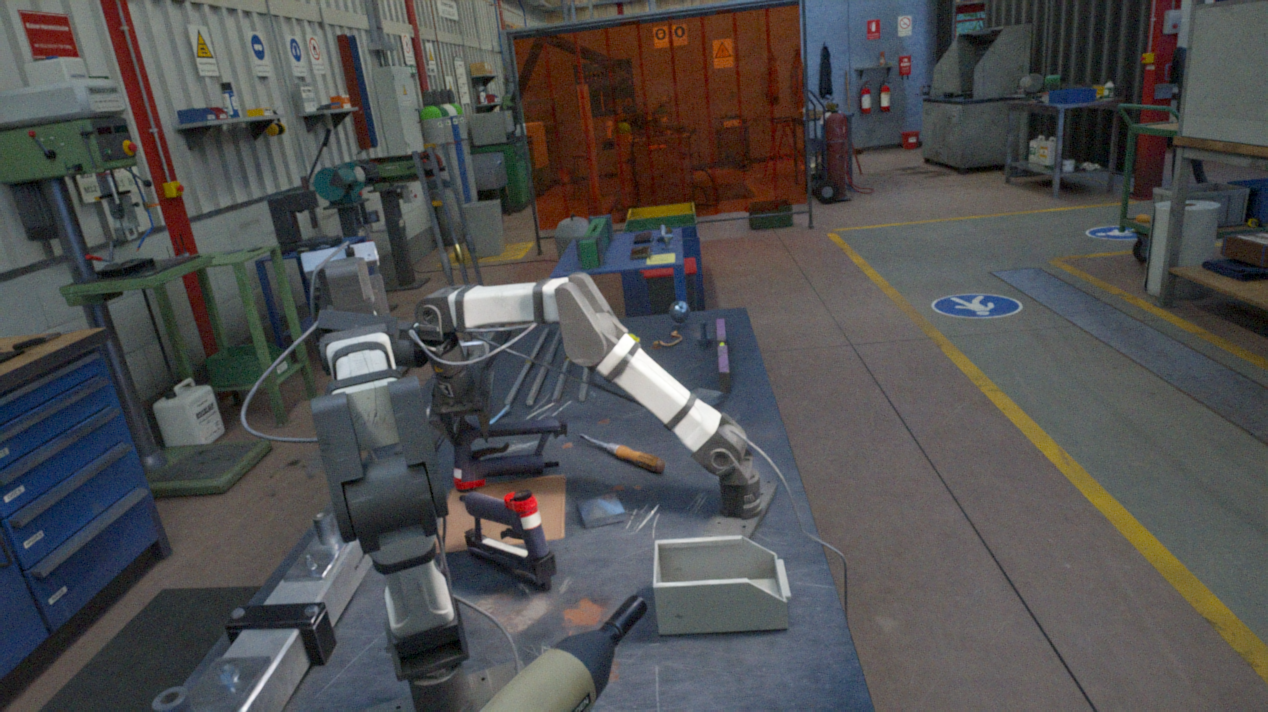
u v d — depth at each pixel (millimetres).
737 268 5989
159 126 4020
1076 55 7769
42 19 3295
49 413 2281
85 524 2436
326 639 989
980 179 8698
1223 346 3529
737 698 854
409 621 790
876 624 2062
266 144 5130
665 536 1177
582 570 1117
